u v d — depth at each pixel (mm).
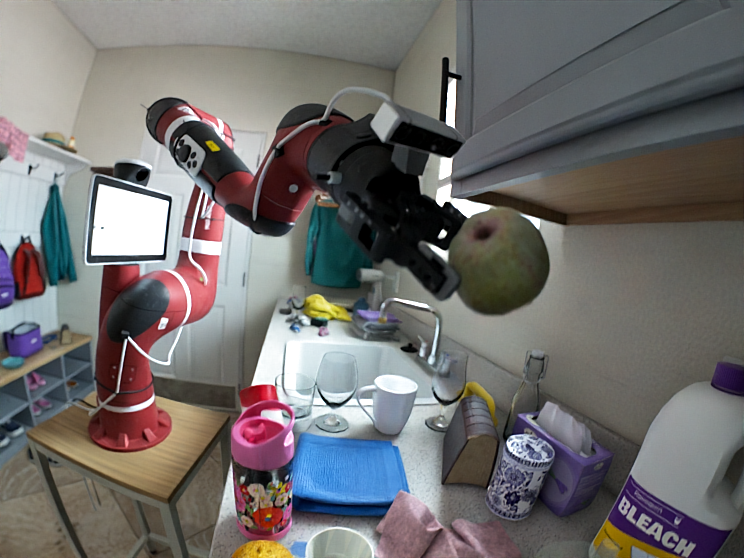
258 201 381
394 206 238
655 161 223
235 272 1953
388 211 235
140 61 1626
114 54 1561
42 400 1262
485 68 369
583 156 236
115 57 1568
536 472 316
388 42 1688
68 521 420
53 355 1298
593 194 390
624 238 428
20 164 1115
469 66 418
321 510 335
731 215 225
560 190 416
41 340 1302
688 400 187
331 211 1901
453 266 192
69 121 1499
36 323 1428
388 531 301
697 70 100
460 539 295
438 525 305
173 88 1720
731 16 62
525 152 311
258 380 734
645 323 373
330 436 534
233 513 306
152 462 468
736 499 111
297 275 2041
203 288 658
